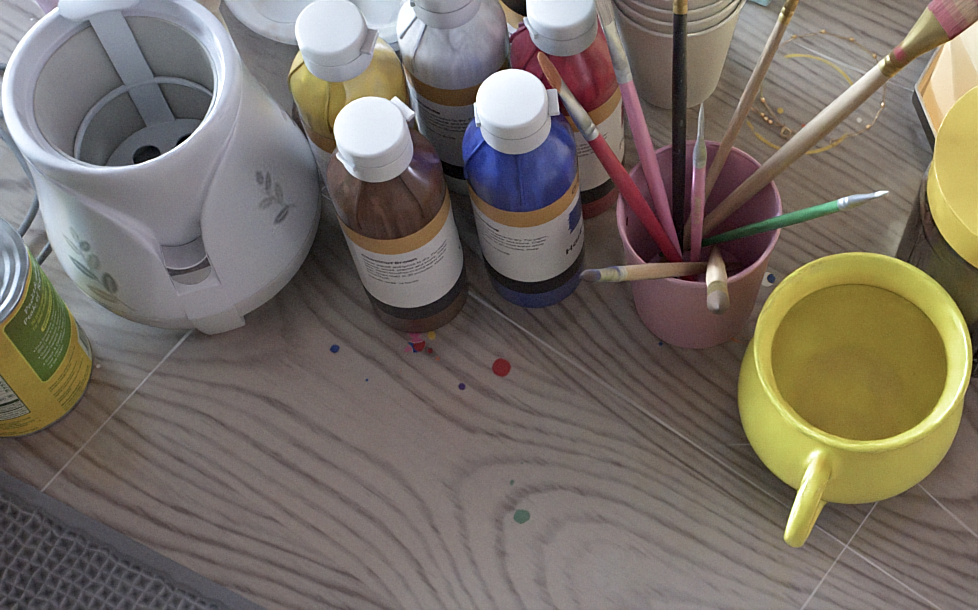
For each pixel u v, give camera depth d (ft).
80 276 2.560
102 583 2.546
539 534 2.599
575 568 2.577
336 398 2.687
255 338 2.729
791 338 2.662
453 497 2.622
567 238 2.580
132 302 2.556
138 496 2.613
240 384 2.695
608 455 2.656
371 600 2.550
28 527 2.579
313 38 2.338
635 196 2.498
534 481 2.635
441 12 2.394
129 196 2.344
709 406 2.694
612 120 2.587
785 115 2.924
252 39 2.971
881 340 2.674
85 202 2.357
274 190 2.530
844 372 2.688
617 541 2.596
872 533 2.608
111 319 2.739
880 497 2.489
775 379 2.659
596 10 2.395
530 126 2.294
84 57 2.464
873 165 2.884
